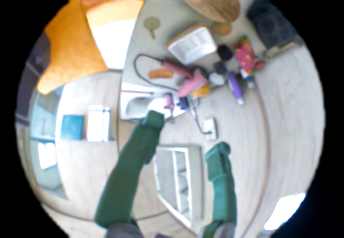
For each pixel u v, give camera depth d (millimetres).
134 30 153
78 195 445
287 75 122
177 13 118
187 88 387
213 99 515
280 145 174
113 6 241
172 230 531
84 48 121
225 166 69
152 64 300
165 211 923
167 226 609
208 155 96
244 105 347
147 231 495
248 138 323
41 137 471
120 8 294
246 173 296
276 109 202
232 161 382
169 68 285
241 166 331
